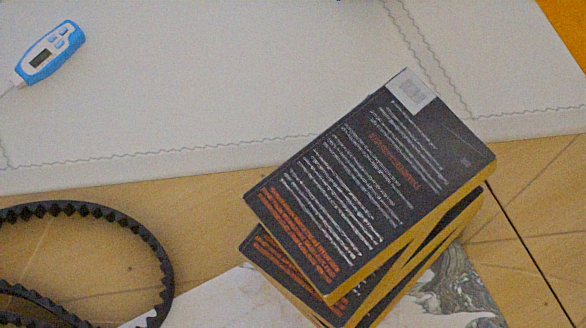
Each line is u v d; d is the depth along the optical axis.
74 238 0.851
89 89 0.896
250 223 0.857
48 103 0.891
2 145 0.877
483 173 0.750
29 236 0.851
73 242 0.850
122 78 0.900
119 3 0.924
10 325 0.827
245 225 0.857
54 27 0.915
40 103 0.891
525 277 0.845
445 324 0.830
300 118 0.888
